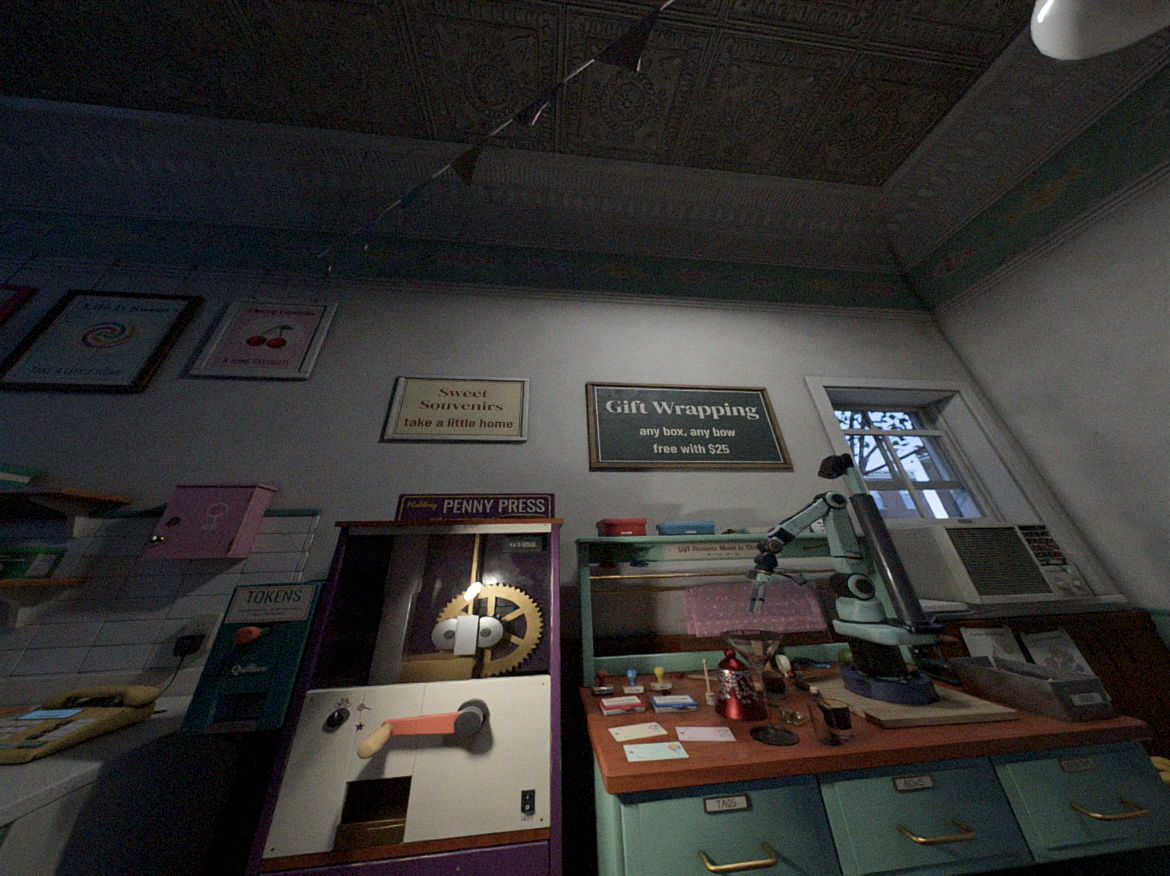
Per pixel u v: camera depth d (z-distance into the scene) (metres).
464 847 0.626
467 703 0.709
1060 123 1.649
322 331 1.635
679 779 0.579
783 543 0.974
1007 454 1.734
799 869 0.550
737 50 1.537
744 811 0.575
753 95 1.687
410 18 1.422
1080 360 1.601
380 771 0.659
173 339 1.535
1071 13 0.613
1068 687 0.724
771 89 1.668
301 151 1.842
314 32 1.452
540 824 0.648
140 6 1.373
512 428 1.520
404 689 0.719
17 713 0.896
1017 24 1.483
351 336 1.666
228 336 1.578
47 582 1.022
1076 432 1.610
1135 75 1.451
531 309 1.874
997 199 1.901
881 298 2.248
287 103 1.670
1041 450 1.721
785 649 1.146
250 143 1.803
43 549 1.032
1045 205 1.722
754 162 1.973
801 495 1.527
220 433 1.381
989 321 1.931
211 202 1.929
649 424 1.605
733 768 0.593
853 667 0.883
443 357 1.666
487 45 1.501
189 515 1.151
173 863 0.781
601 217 2.156
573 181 2.020
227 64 1.536
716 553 1.268
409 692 0.718
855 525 1.488
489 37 1.479
